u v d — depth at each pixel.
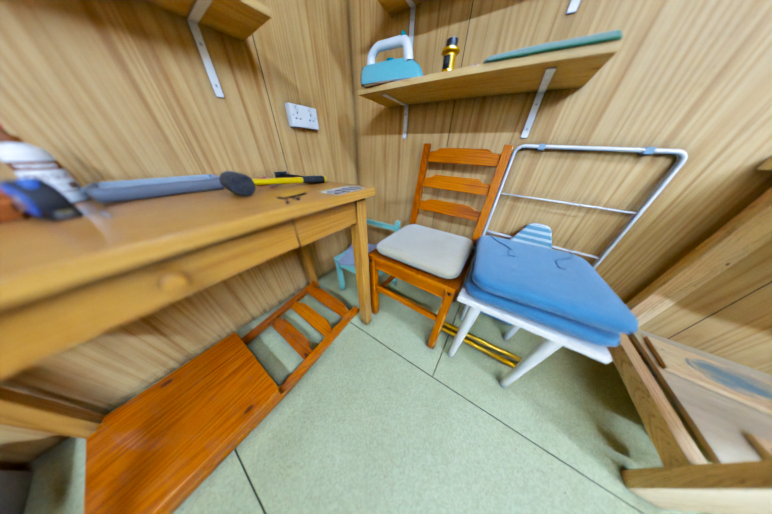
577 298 0.403
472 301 0.510
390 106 0.867
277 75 0.650
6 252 0.168
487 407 0.621
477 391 0.667
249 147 0.661
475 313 0.580
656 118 0.473
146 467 0.412
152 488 0.385
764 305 0.505
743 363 0.584
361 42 0.813
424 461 0.502
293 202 0.368
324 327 0.828
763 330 0.526
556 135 0.607
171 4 0.391
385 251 0.711
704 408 0.452
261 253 0.348
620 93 0.488
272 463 0.486
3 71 0.290
